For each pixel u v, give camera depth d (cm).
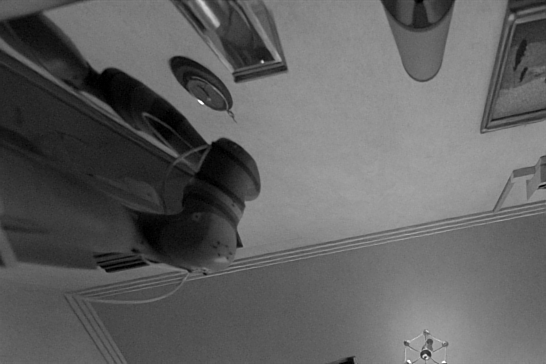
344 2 69.5
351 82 91.9
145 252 54.6
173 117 59.9
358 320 275.7
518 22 80.7
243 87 87.1
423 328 279.7
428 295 267.9
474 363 294.5
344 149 124.4
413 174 155.4
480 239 250.6
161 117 58.5
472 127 124.7
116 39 68.9
